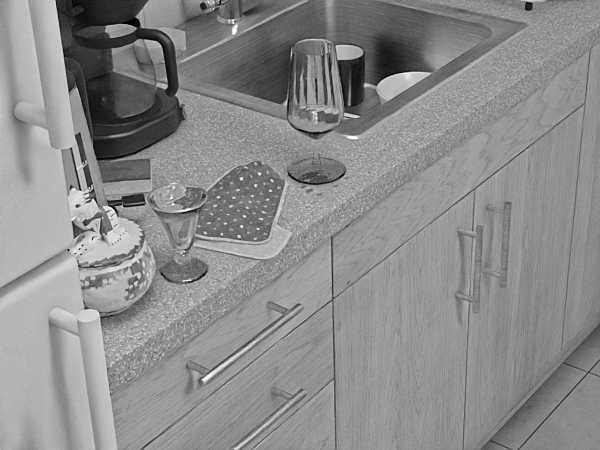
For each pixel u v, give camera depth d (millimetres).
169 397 1540
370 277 1865
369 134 1834
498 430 2644
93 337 1210
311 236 1620
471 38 2219
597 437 2617
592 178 2479
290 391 1773
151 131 1806
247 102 1934
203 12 2282
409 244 1935
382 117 1873
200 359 1570
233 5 2205
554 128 2255
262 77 2268
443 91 1956
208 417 1623
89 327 1203
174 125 1845
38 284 1216
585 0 2273
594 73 2328
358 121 1868
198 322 1473
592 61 2304
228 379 1635
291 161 1768
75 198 1375
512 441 2612
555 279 2480
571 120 2307
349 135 1825
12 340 1208
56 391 1282
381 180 1725
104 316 1445
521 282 2344
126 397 1470
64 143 1103
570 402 2717
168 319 1437
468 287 2159
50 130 1098
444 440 2268
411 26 2288
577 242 2517
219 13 2268
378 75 2375
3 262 1168
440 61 2277
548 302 2486
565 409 2697
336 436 1928
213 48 2142
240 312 1611
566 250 2481
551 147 2270
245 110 1919
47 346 1251
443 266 2055
